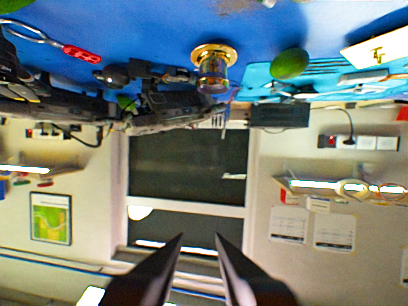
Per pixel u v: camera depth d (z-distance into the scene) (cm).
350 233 79.6
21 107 36.4
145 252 108.7
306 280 84.6
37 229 112.6
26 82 30.6
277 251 86.3
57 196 107.7
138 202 107.5
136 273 7.4
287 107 66.7
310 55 29.5
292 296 5.9
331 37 24.2
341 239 80.5
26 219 115.3
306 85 45.1
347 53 25.9
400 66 32.5
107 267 105.7
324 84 44.0
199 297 95.6
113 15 21.0
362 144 72.4
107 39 26.2
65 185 107.8
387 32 21.0
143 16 21.0
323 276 83.0
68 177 107.0
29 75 28.6
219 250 11.0
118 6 19.5
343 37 24.2
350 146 73.3
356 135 72.7
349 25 21.6
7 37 26.4
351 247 79.9
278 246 86.1
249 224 95.6
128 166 109.0
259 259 88.2
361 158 77.1
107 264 105.5
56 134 98.6
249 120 71.3
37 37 26.2
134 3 19.0
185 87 50.5
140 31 24.0
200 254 105.6
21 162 113.2
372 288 79.4
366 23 21.2
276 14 20.1
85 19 21.8
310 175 81.4
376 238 77.9
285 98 51.3
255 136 92.2
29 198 111.9
